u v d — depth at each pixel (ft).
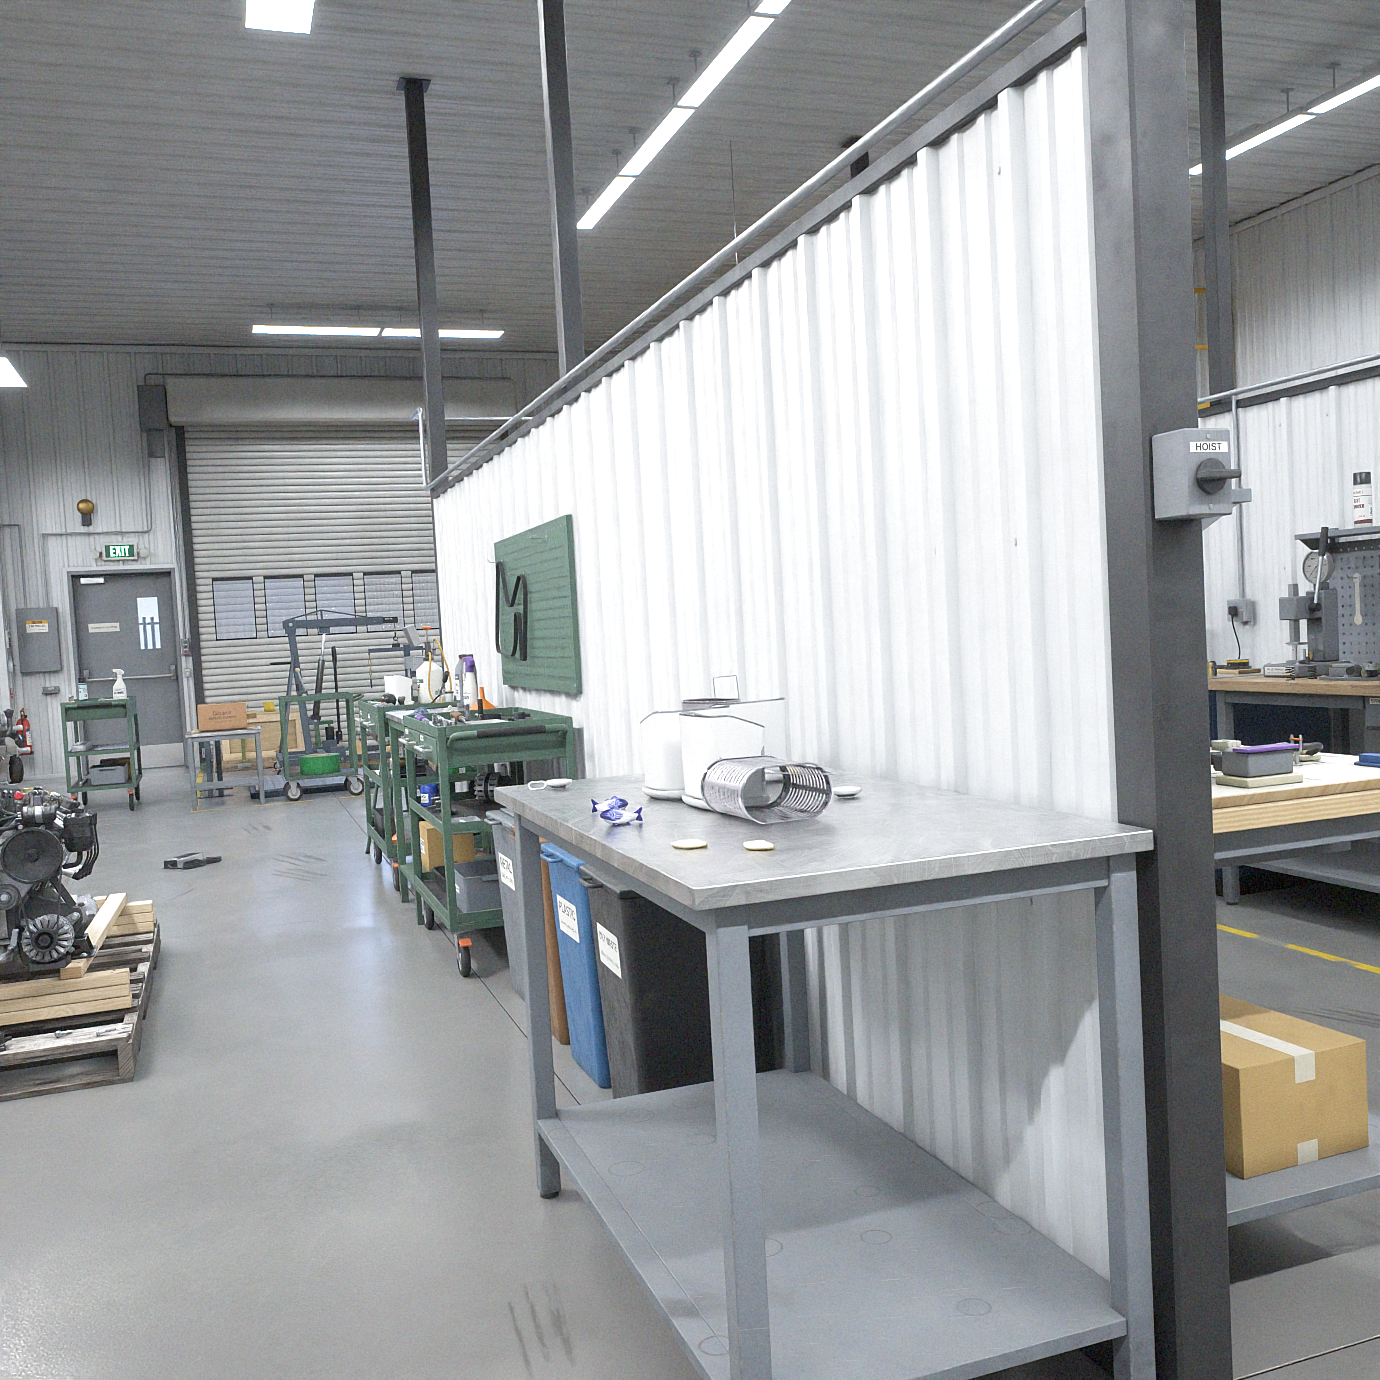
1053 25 24.699
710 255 38.784
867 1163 8.319
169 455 46.327
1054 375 6.818
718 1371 6.099
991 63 26.265
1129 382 6.204
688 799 7.795
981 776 7.749
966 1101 8.083
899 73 26.502
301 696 34.544
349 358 48.315
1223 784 7.524
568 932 12.026
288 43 23.693
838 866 5.725
